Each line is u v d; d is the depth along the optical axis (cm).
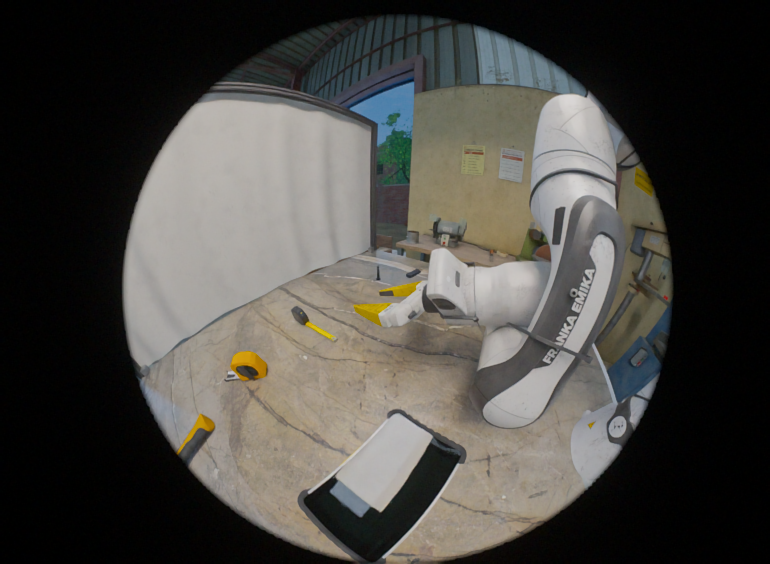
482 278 16.7
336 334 36.3
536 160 8.9
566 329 6.6
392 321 20.5
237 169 23.6
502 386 9.9
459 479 10.5
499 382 10.3
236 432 10.4
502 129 65.0
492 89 44.3
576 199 5.6
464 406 21.5
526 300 12.9
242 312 38.4
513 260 99.6
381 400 23.1
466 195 114.1
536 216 11.3
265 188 36.1
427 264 80.5
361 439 16.6
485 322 17.5
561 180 6.6
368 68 69.8
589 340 5.4
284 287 54.8
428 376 27.6
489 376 11.5
